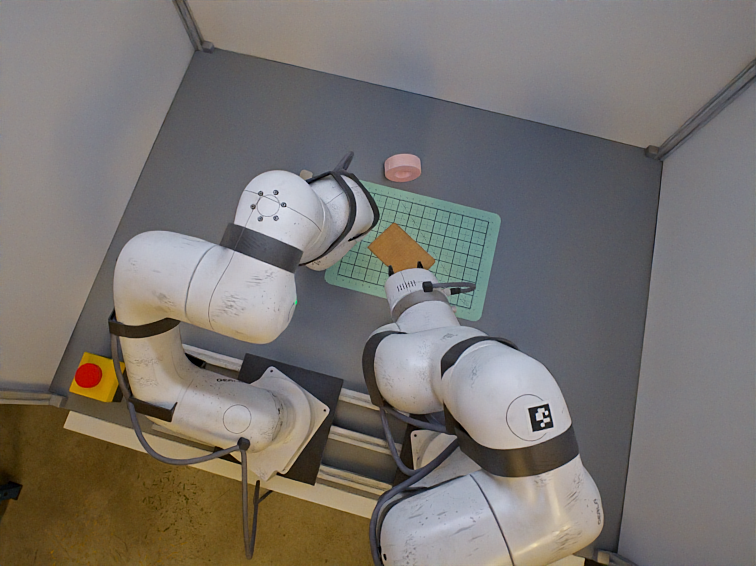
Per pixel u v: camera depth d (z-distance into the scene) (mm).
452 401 397
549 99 943
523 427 345
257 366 852
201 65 1048
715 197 785
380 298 913
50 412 1650
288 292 451
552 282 925
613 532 809
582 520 351
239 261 431
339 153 994
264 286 432
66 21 692
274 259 433
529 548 345
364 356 535
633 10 717
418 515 364
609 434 851
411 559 347
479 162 991
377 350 514
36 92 673
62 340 867
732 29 701
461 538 346
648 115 912
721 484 614
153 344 511
